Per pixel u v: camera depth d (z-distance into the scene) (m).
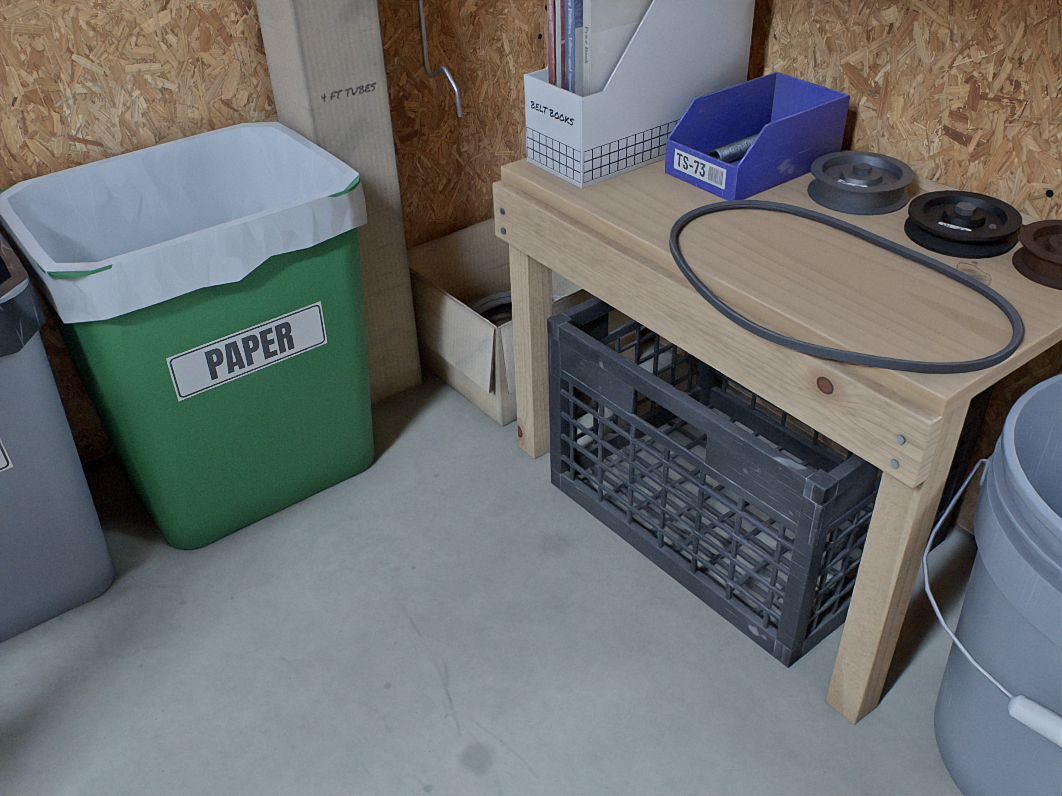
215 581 1.178
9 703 1.045
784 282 0.878
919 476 0.772
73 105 1.128
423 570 1.180
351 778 0.959
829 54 1.085
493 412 1.402
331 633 1.107
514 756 0.973
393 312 1.393
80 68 1.114
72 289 0.954
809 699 1.014
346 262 1.129
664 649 1.073
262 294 1.081
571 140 1.034
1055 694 0.765
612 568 1.172
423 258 1.507
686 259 0.918
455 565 1.185
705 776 0.948
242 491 1.213
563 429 1.227
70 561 1.109
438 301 1.393
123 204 1.187
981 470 1.137
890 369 0.765
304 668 1.069
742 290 0.869
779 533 0.969
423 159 1.457
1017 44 0.914
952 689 0.915
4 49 1.059
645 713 1.008
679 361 1.351
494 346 1.327
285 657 1.082
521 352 1.250
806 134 1.029
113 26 1.114
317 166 1.165
